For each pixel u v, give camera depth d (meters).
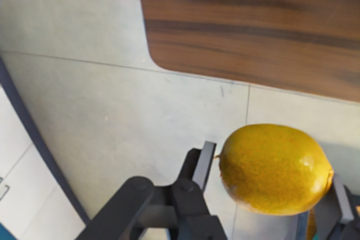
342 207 0.129
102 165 2.084
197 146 1.580
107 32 1.276
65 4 1.247
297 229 1.283
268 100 1.224
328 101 1.120
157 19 0.261
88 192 2.506
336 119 1.161
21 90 1.825
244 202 0.145
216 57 0.266
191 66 0.283
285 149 0.134
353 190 1.394
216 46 0.259
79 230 2.682
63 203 2.393
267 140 0.139
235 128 1.397
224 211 1.936
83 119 1.785
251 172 0.136
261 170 0.134
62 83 1.624
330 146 1.265
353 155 1.249
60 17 1.307
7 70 1.736
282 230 1.864
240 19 0.234
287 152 0.133
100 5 1.192
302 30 0.221
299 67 0.243
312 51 0.229
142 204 0.114
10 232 1.881
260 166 0.135
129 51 1.307
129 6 1.150
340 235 0.121
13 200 1.854
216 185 1.762
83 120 1.792
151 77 1.366
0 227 1.761
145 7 0.256
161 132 1.606
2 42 1.573
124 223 0.105
